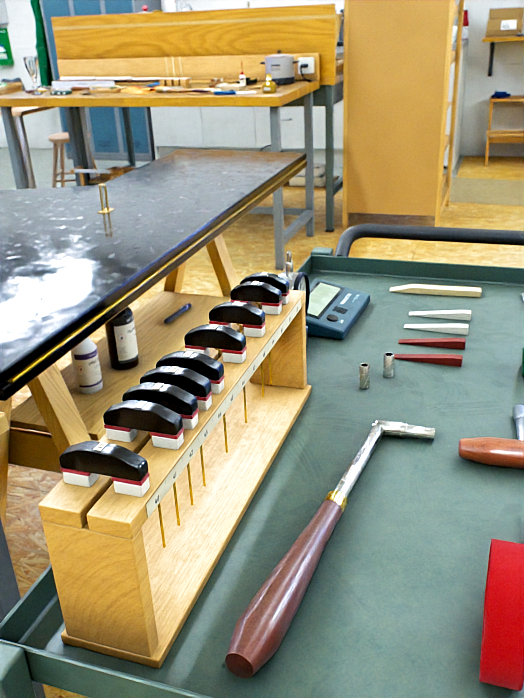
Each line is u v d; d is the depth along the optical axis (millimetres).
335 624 457
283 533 538
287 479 599
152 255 1373
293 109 5672
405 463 611
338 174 5539
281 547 524
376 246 3881
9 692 408
